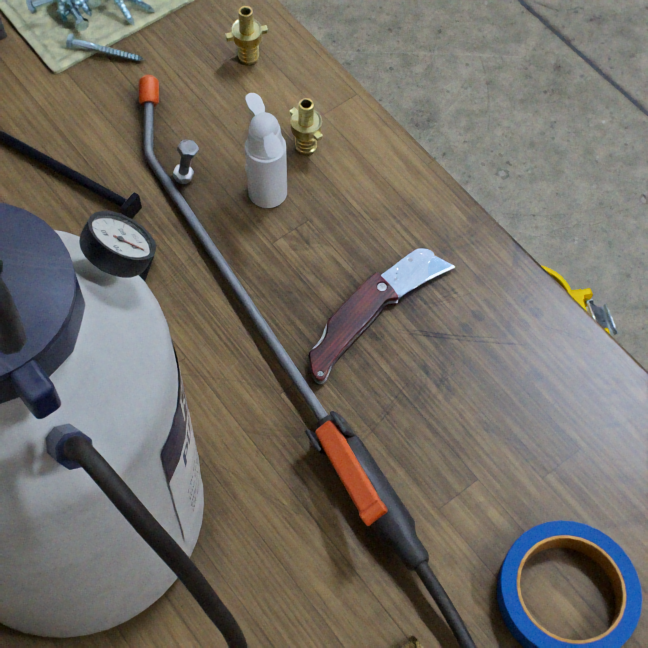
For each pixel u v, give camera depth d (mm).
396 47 2367
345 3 2421
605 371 998
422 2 2425
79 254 701
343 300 1028
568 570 915
